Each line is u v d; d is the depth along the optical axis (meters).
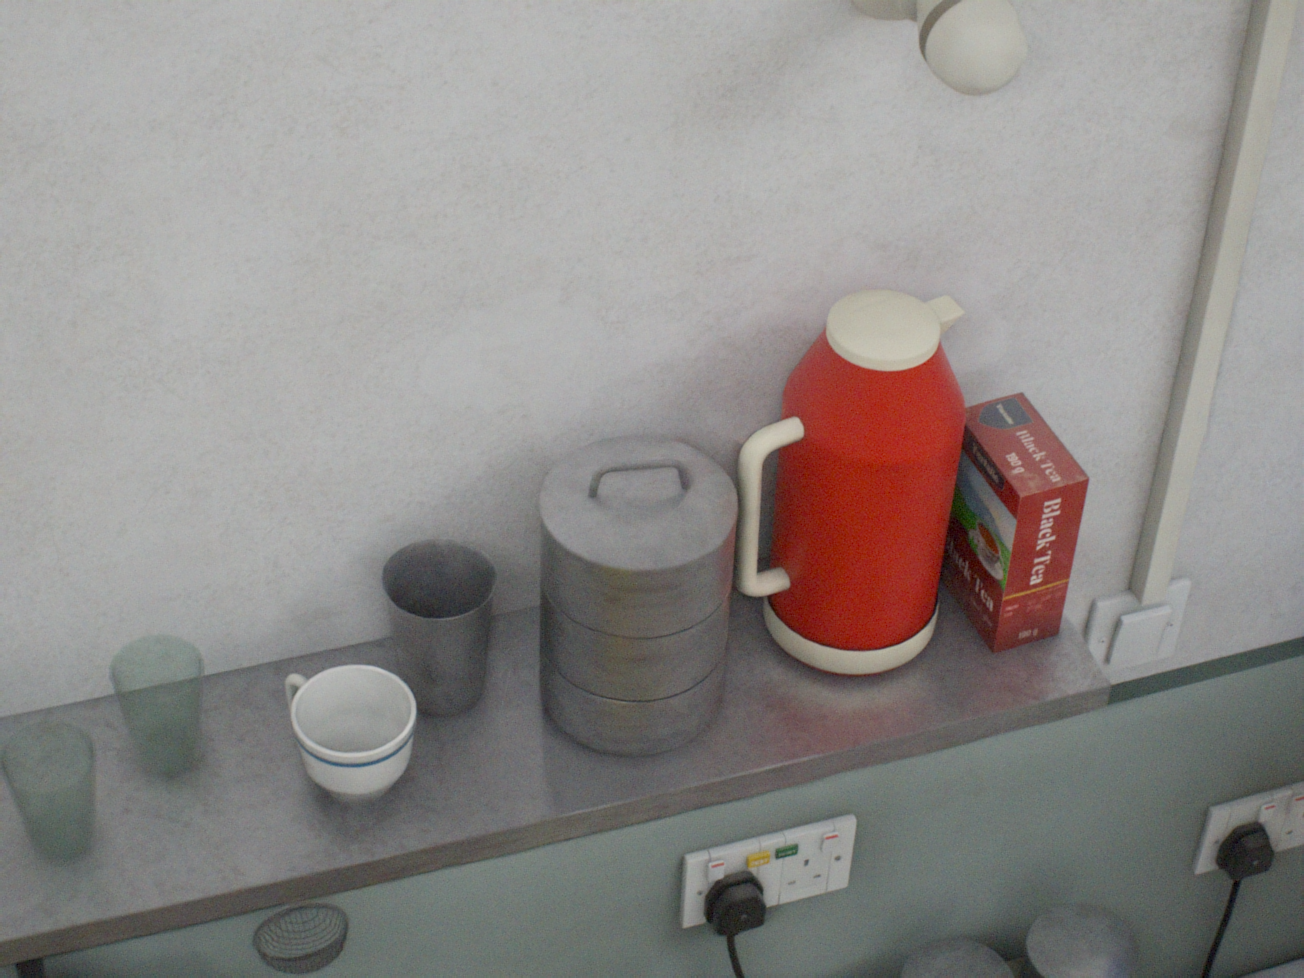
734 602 1.802
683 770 1.682
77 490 1.592
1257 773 2.236
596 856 1.997
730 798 1.693
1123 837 2.228
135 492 1.609
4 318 1.491
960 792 2.102
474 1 1.459
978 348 1.775
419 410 1.643
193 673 1.727
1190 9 1.640
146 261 1.499
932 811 2.106
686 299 1.658
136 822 1.629
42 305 1.494
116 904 1.577
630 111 1.546
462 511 1.713
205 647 1.715
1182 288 1.805
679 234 1.621
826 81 1.581
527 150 1.540
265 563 1.684
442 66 1.481
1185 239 1.774
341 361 1.596
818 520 1.665
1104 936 2.161
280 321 1.561
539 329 1.633
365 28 1.447
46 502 1.590
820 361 1.625
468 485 1.700
